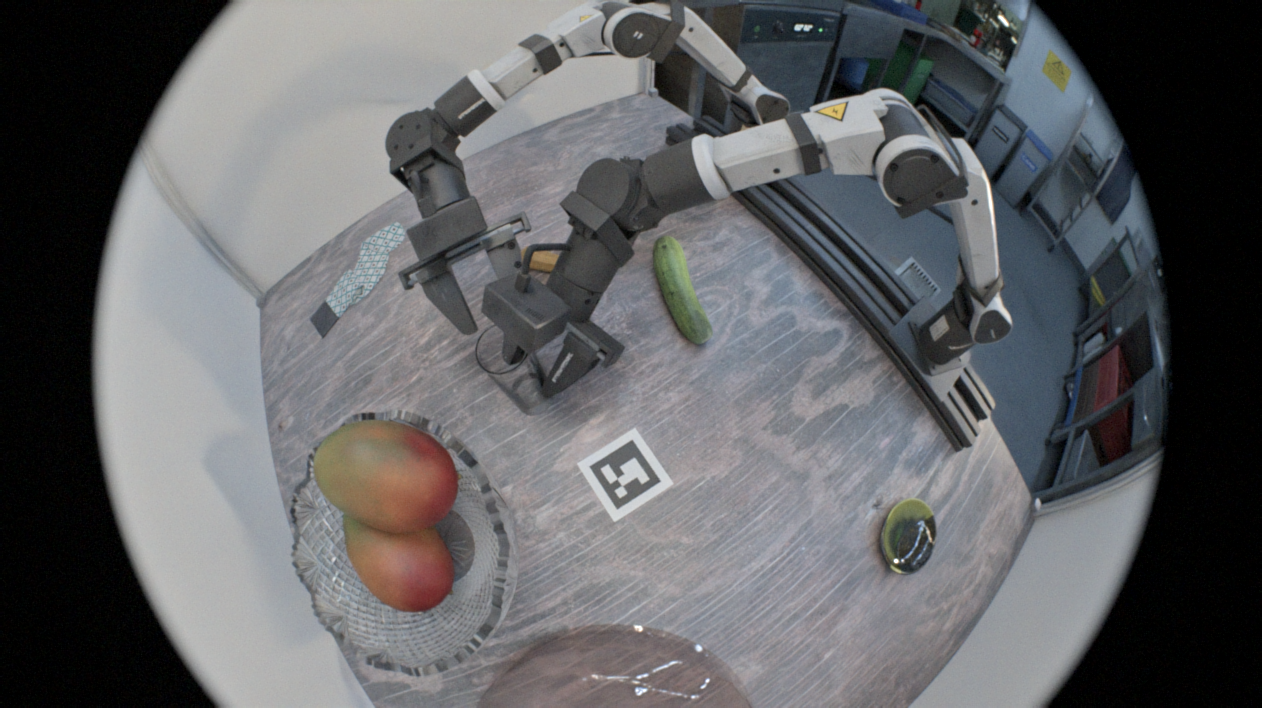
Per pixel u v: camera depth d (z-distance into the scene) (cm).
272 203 45.9
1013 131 144.7
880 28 118.6
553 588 38.9
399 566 29.7
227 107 25.0
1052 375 125.4
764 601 37.9
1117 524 14.2
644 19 29.1
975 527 39.1
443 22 42.3
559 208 62.1
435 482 30.6
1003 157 167.9
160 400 20.3
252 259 49.7
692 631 36.7
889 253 151.7
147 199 16.9
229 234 41.8
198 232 34.0
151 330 20.3
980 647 27.0
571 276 35.9
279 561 32.5
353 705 25.7
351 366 50.1
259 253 50.3
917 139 18.7
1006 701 13.2
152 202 18.7
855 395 48.4
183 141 20.5
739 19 94.1
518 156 68.9
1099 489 22.5
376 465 27.0
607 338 39.4
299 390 48.3
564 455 45.4
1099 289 129.3
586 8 29.3
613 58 67.9
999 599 31.9
